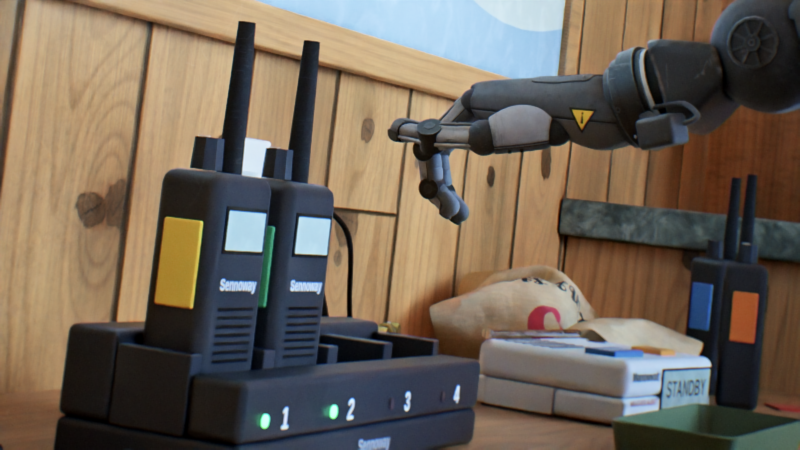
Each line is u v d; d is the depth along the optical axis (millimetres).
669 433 1068
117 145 1185
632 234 1895
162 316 863
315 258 959
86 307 1164
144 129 1212
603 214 1911
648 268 1914
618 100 1161
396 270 1580
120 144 1188
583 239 1948
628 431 1079
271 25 1312
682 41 1146
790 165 2394
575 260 1948
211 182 864
